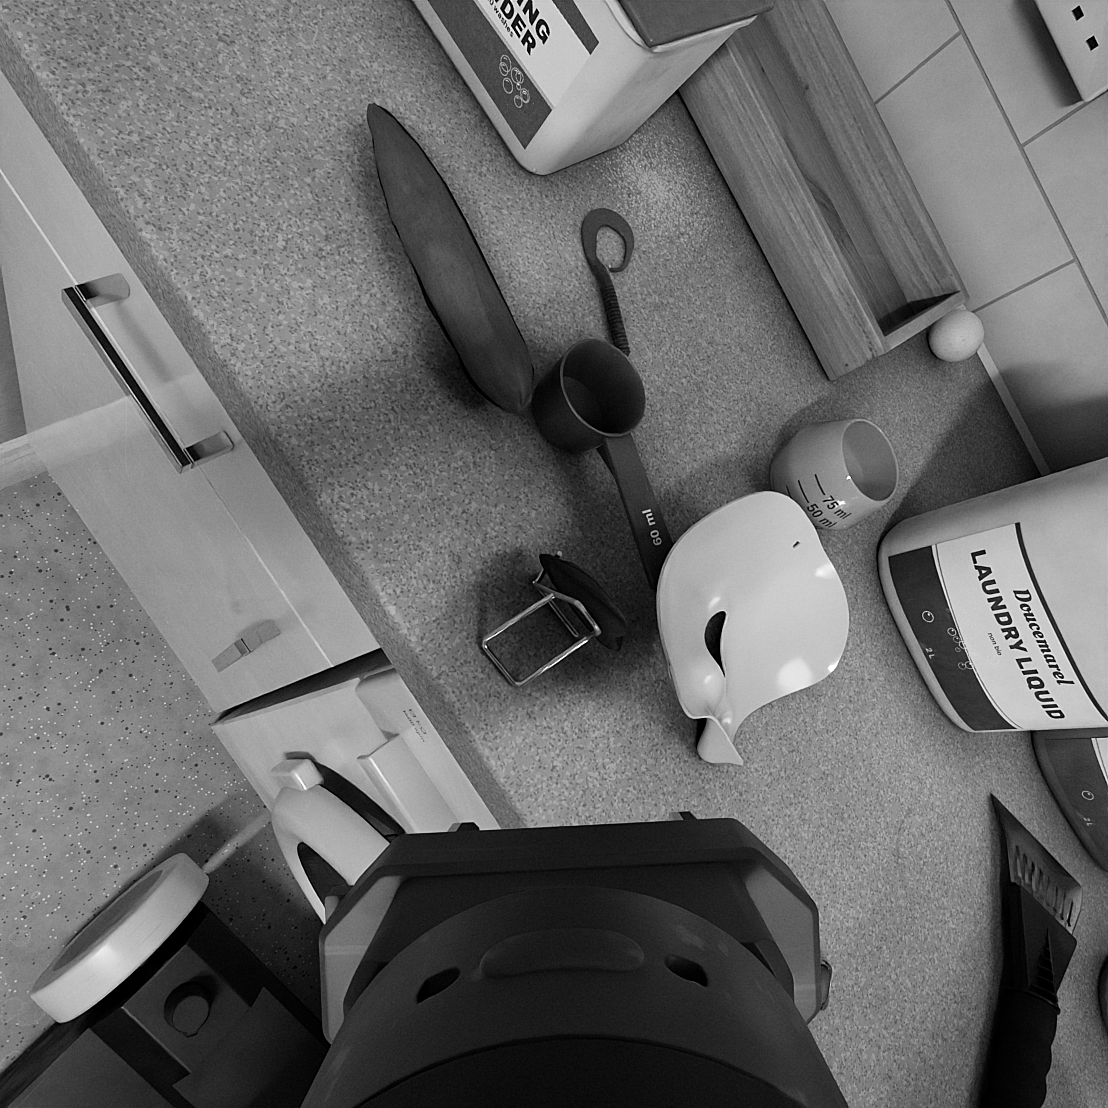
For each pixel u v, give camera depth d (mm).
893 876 499
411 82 430
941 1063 486
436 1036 93
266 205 368
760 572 445
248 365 347
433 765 470
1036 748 611
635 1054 85
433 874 182
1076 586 450
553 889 127
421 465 382
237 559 561
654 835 197
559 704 394
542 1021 90
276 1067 897
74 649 1041
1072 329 655
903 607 542
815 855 466
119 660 1066
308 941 1116
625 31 364
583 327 458
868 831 496
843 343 549
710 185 552
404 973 116
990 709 529
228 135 365
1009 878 565
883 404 609
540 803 377
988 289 683
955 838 541
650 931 115
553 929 111
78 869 992
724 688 418
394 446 376
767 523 422
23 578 1028
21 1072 855
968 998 513
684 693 386
